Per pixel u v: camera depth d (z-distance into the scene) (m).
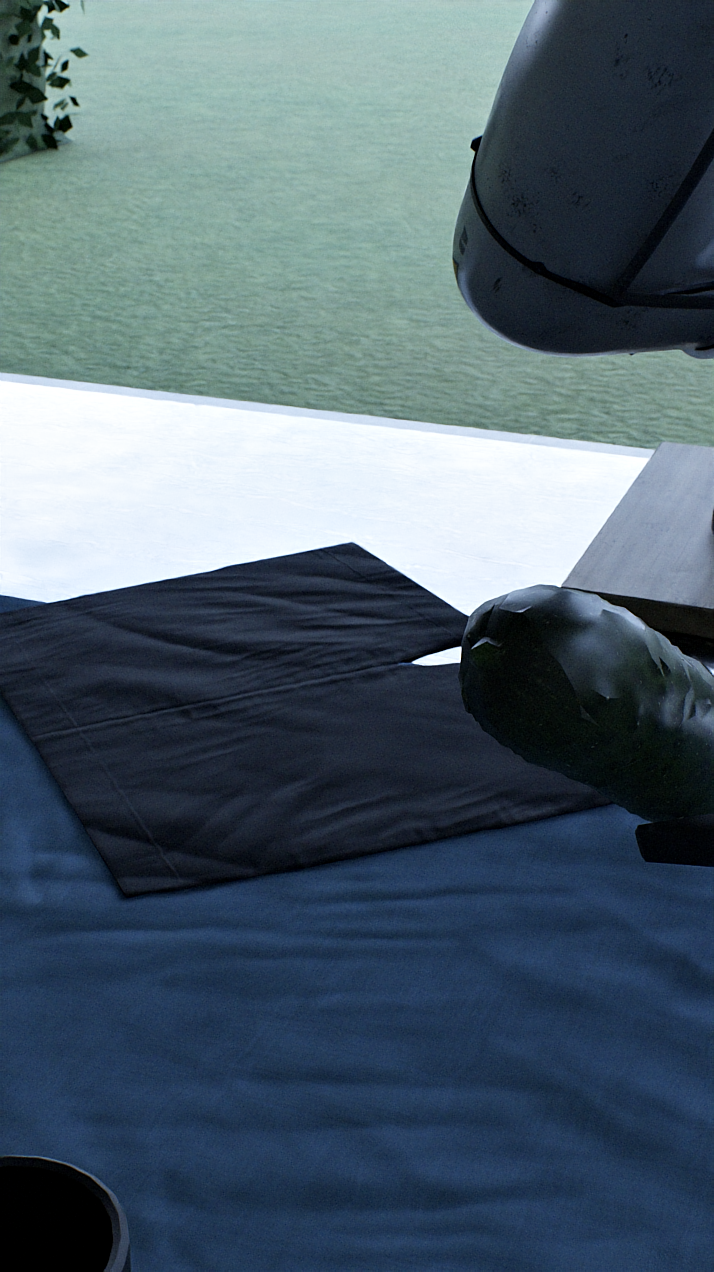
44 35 8.040
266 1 16.519
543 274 0.819
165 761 0.776
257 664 0.871
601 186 0.765
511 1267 0.501
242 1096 0.570
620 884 0.689
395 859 0.706
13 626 0.912
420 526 1.061
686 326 0.860
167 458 1.179
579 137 0.752
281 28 13.891
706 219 0.798
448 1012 0.612
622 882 0.691
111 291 5.428
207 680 0.854
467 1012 0.612
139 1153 0.545
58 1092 0.572
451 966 0.638
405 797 0.748
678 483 1.082
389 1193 0.529
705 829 0.461
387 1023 0.606
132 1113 0.562
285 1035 0.600
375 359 4.705
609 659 0.420
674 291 0.825
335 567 0.993
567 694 0.415
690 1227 0.516
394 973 0.633
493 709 0.422
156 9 15.581
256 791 0.752
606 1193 0.529
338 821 0.729
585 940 0.653
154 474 1.148
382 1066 0.585
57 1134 0.553
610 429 4.135
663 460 1.124
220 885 0.687
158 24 14.173
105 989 0.624
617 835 0.724
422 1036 0.600
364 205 6.799
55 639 0.898
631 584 0.931
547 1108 0.565
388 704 0.830
